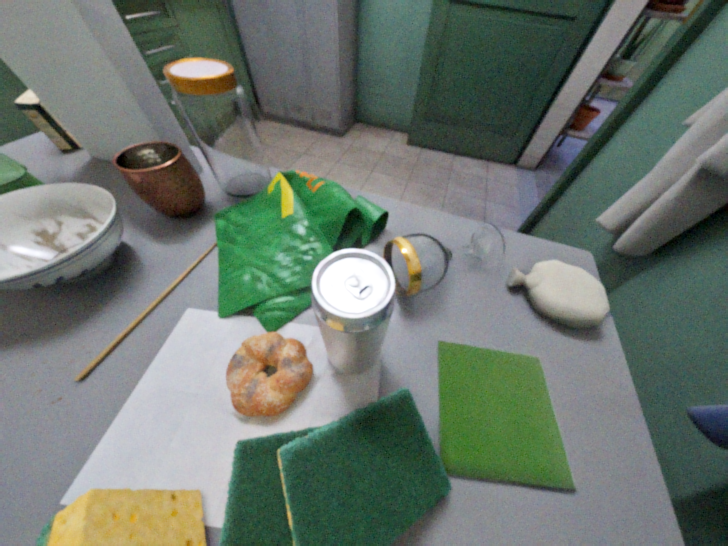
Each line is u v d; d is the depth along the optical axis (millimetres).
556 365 305
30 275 247
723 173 469
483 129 1908
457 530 210
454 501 221
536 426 256
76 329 284
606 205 900
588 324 324
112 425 233
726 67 632
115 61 316
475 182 1861
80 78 344
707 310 520
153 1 1240
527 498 226
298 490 170
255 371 249
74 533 132
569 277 342
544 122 1771
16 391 244
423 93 1798
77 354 268
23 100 422
